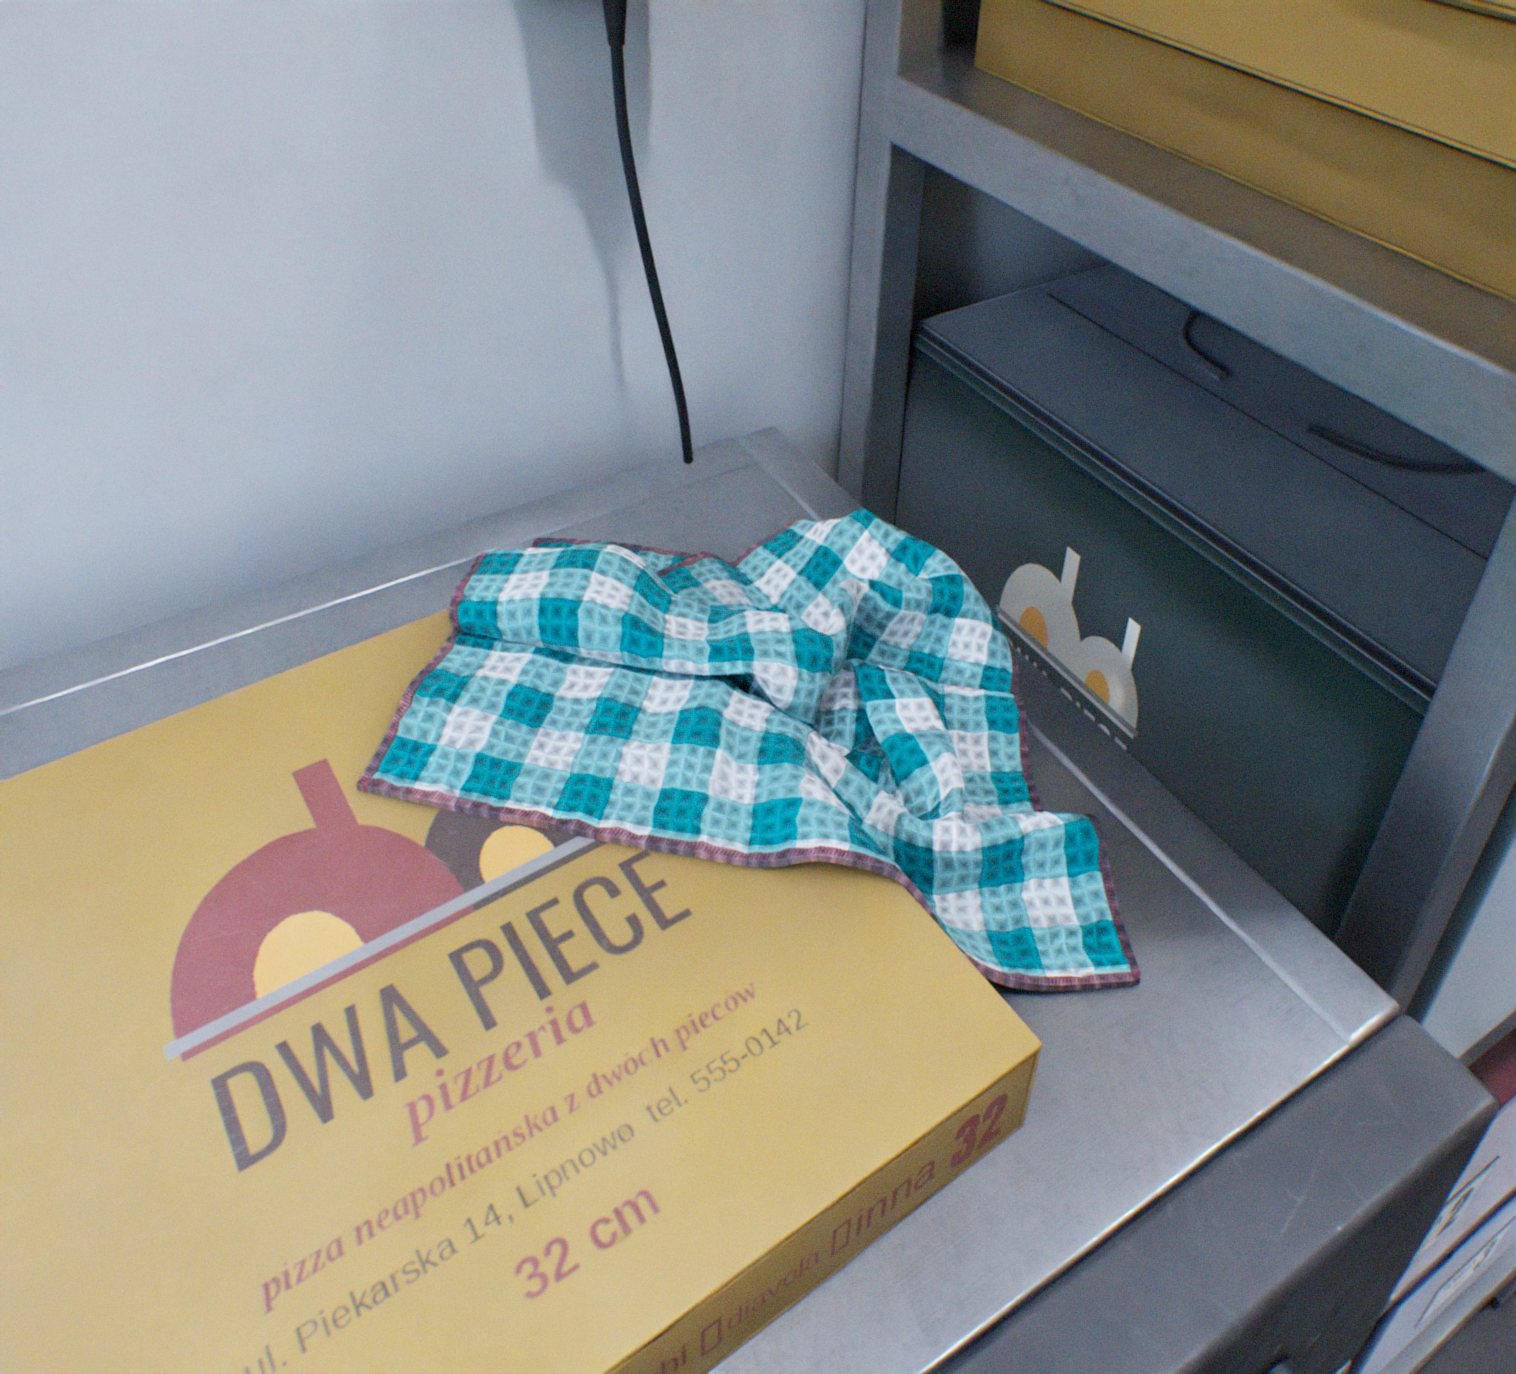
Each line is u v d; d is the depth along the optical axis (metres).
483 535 0.716
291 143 0.605
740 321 0.804
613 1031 0.420
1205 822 0.721
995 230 0.889
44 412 0.602
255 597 0.668
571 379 0.755
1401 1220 0.455
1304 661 0.627
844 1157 0.387
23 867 0.467
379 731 0.527
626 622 0.545
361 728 0.528
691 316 0.781
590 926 0.452
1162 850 0.546
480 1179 0.379
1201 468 0.707
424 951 0.442
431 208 0.658
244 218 0.609
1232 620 0.662
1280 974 0.499
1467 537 0.658
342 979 0.432
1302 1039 0.475
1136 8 0.615
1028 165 0.646
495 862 0.474
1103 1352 0.388
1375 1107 0.454
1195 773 0.718
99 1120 0.391
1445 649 0.588
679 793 0.497
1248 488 0.692
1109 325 0.843
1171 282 0.583
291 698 0.541
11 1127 0.389
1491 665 0.492
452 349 0.703
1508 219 0.493
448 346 0.701
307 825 0.486
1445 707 0.515
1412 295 0.505
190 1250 0.361
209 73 0.571
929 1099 0.403
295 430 0.675
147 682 0.614
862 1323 0.393
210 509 0.670
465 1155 0.385
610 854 0.478
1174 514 0.676
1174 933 0.512
